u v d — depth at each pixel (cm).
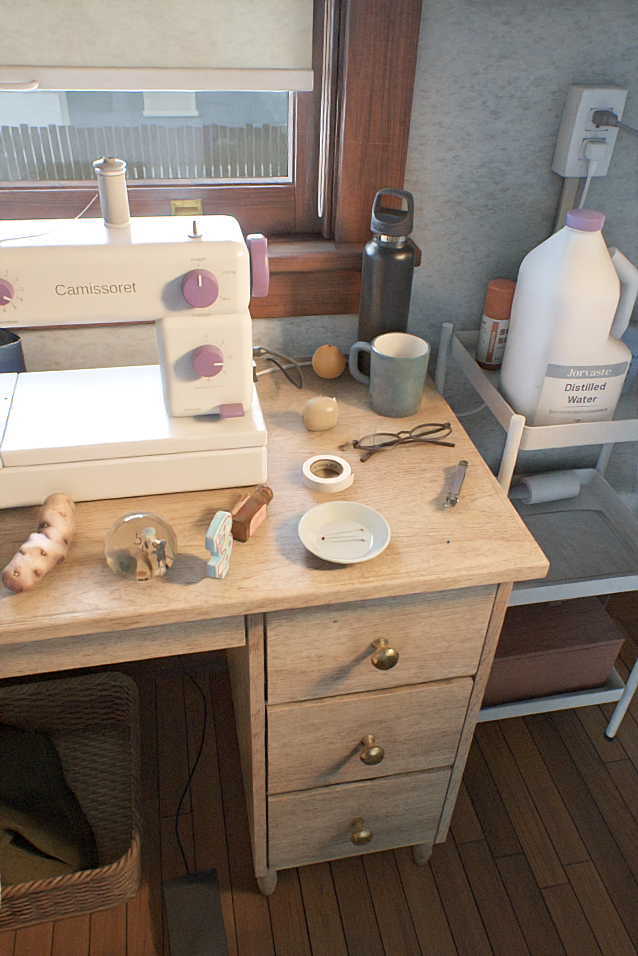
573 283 91.6
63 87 94.8
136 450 84.9
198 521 86.6
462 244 117.7
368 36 96.1
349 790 108.5
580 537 134.4
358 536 84.7
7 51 92.1
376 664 87.2
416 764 107.9
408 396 103.8
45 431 85.1
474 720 104.4
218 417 88.8
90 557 81.2
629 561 130.0
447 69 102.1
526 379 101.1
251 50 97.2
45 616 74.3
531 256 98.2
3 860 120.9
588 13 101.5
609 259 93.2
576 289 91.5
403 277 103.5
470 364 115.5
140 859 129.5
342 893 127.0
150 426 86.7
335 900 126.0
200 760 145.7
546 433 100.6
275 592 78.0
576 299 91.7
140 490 88.3
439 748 106.5
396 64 98.7
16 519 85.8
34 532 84.1
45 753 136.9
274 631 85.0
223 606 77.0
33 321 78.0
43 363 115.7
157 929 121.6
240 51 97.0
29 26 91.1
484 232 117.2
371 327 108.0
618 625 177.8
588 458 150.6
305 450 98.9
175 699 156.7
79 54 93.7
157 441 84.8
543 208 116.8
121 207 78.8
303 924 122.9
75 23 91.8
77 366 117.1
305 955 119.3
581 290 91.5
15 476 83.8
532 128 109.1
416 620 88.8
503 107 106.6
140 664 157.7
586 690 146.3
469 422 139.1
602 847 135.0
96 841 131.4
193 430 86.4
